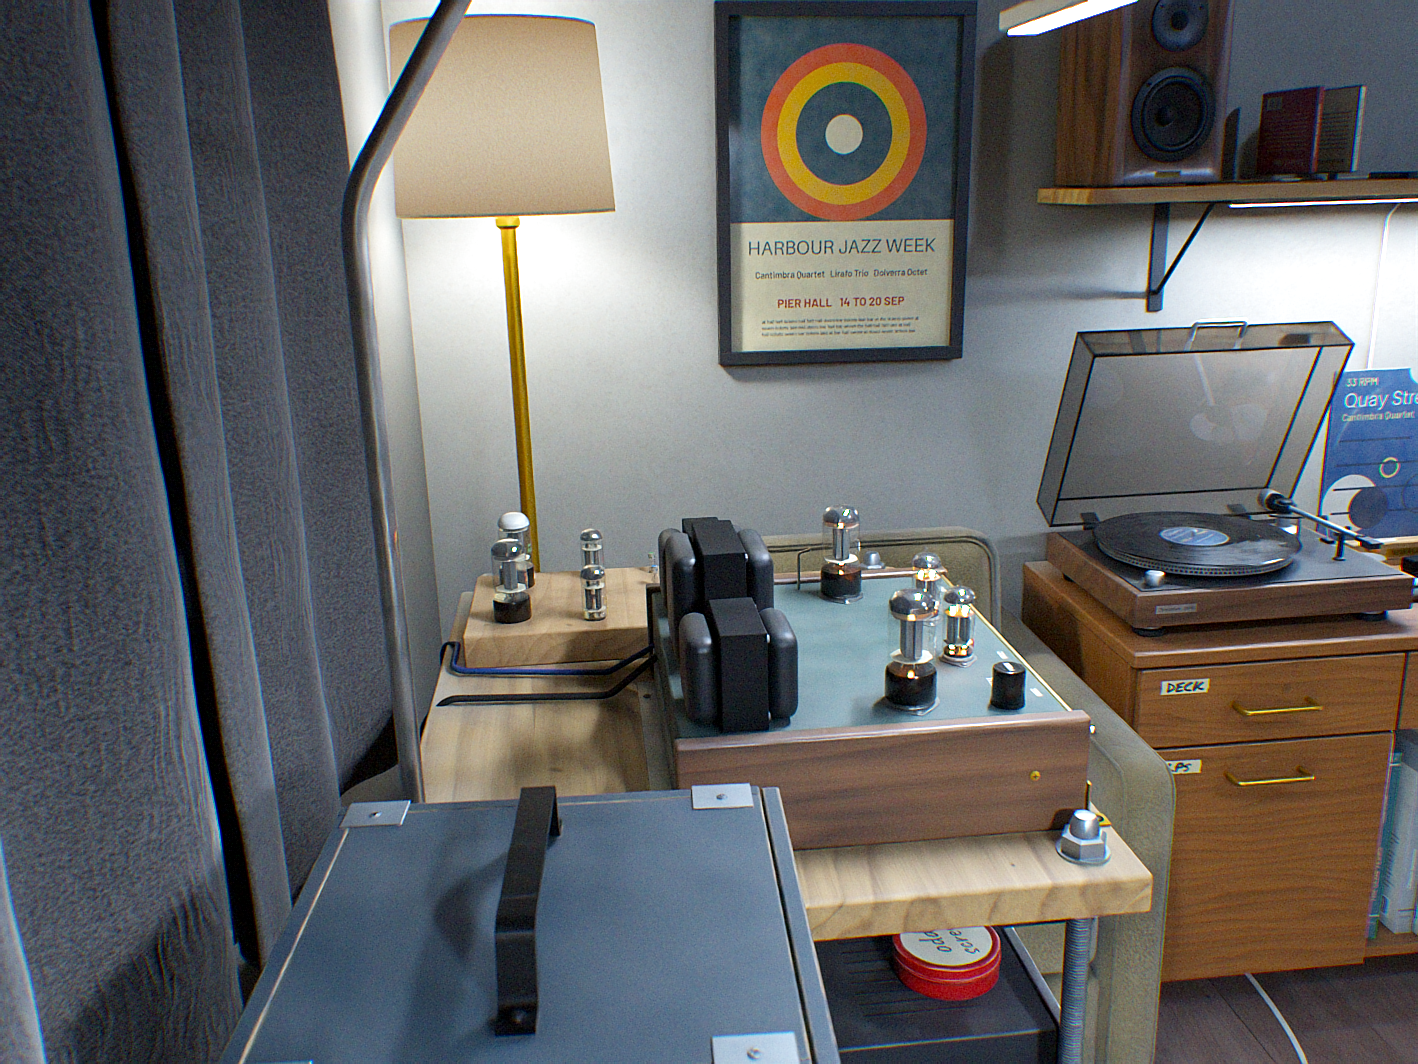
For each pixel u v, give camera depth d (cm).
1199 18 171.6
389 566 62.8
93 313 51.6
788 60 187.5
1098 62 177.4
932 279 199.1
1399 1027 194.2
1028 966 85.3
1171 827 154.1
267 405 81.8
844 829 73.3
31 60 48.3
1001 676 74.9
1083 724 73.1
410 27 154.5
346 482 100.6
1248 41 194.7
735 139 189.9
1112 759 156.1
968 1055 79.2
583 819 52.5
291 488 85.2
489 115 153.9
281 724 86.4
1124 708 176.1
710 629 74.6
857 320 199.7
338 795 94.0
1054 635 201.6
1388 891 195.6
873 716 74.9
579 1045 38.7
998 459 209.5
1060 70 188.6
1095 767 159.0
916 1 186.0
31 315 49.5
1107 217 200.1
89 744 53.9
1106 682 181.8
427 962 43.1
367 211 58.4
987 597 187.3
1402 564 200.1
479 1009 40.5
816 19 186.3
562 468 202.0
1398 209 204.8
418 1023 39.9
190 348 61.6
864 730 72.1
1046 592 203.7
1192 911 184.0
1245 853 182.1
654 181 191.0
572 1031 39.3
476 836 51.4
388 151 58.0
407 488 178.9
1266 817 180.8
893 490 209.1
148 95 58.2
